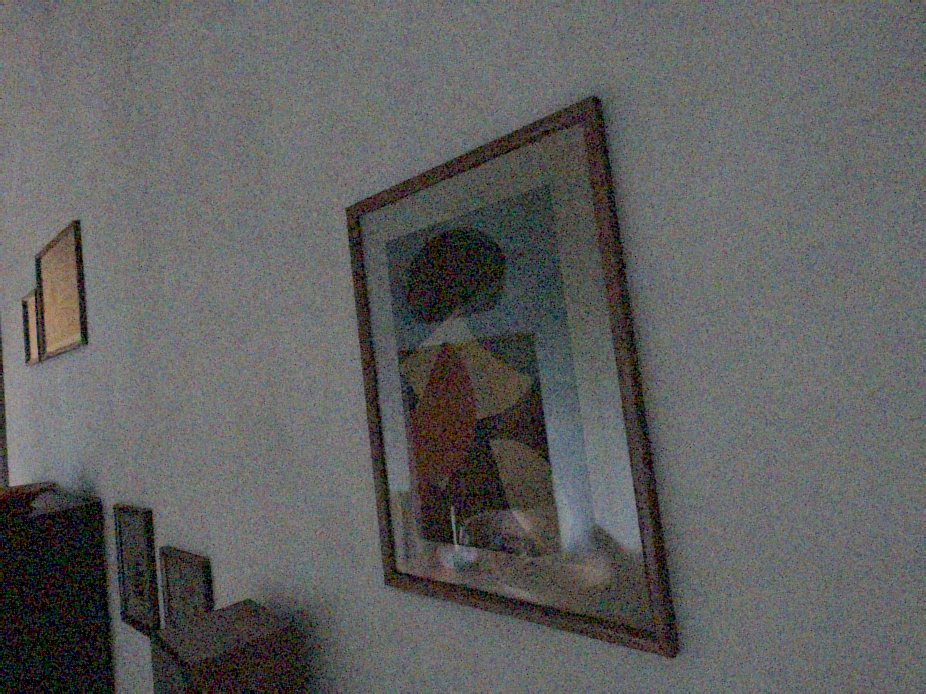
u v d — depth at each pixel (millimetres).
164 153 1387
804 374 485
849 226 462
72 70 1883
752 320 511
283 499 1049
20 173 2409
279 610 1066
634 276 585
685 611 556
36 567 1616
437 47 767
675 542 562
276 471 1064
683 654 558
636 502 573
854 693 465
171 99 1354
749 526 516
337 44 915
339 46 911
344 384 919
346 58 900
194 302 1289
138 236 1512
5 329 2669
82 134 1823
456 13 743
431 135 777
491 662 723
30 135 2281
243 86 1121
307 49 972
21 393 2470
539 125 637
